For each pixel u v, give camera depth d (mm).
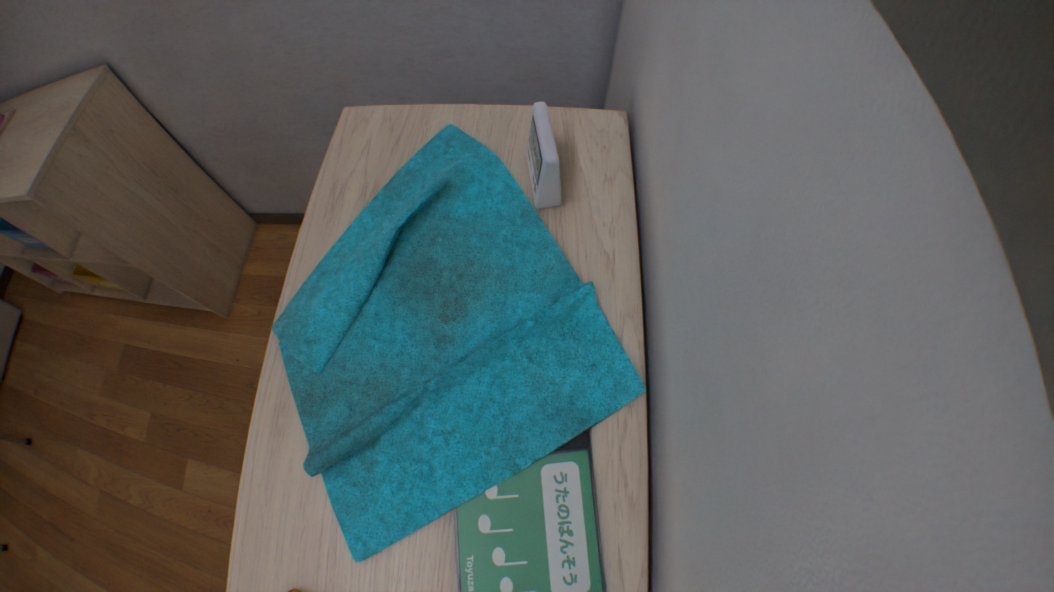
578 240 422
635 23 488
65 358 1051
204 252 1031
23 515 788
